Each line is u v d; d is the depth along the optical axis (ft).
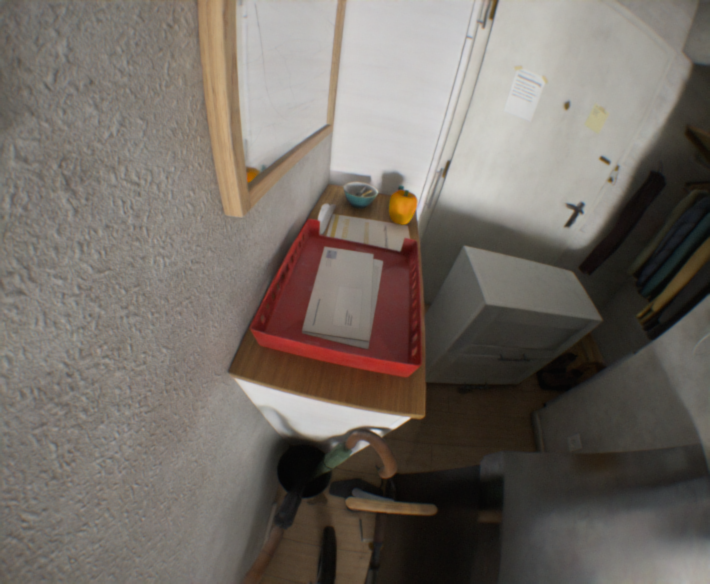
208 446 0.948
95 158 0.298
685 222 1.832
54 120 0.191
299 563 2.283
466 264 3.310
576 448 2.707
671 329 1.681
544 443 3.485
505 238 4.173
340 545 2.532
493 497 1.021
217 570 0.979
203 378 0.878
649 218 2.897
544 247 4.075
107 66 0.235
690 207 1.760
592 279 4.360
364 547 2.531
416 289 1.426
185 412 0.760
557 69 1.972
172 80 0.398
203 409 0.893
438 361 3.822
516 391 4.481
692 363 1.284
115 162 0.347
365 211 2.217
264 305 1.206
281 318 1.318
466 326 3.076
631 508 0.719
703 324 1.223
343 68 1.702
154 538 0.499
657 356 1.823
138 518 0.450
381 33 1.431
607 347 4.407
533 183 3.288
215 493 1.021
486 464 1.232
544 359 3.690
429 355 4.215
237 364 1.117
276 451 2.572
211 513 0.964
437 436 3.816
